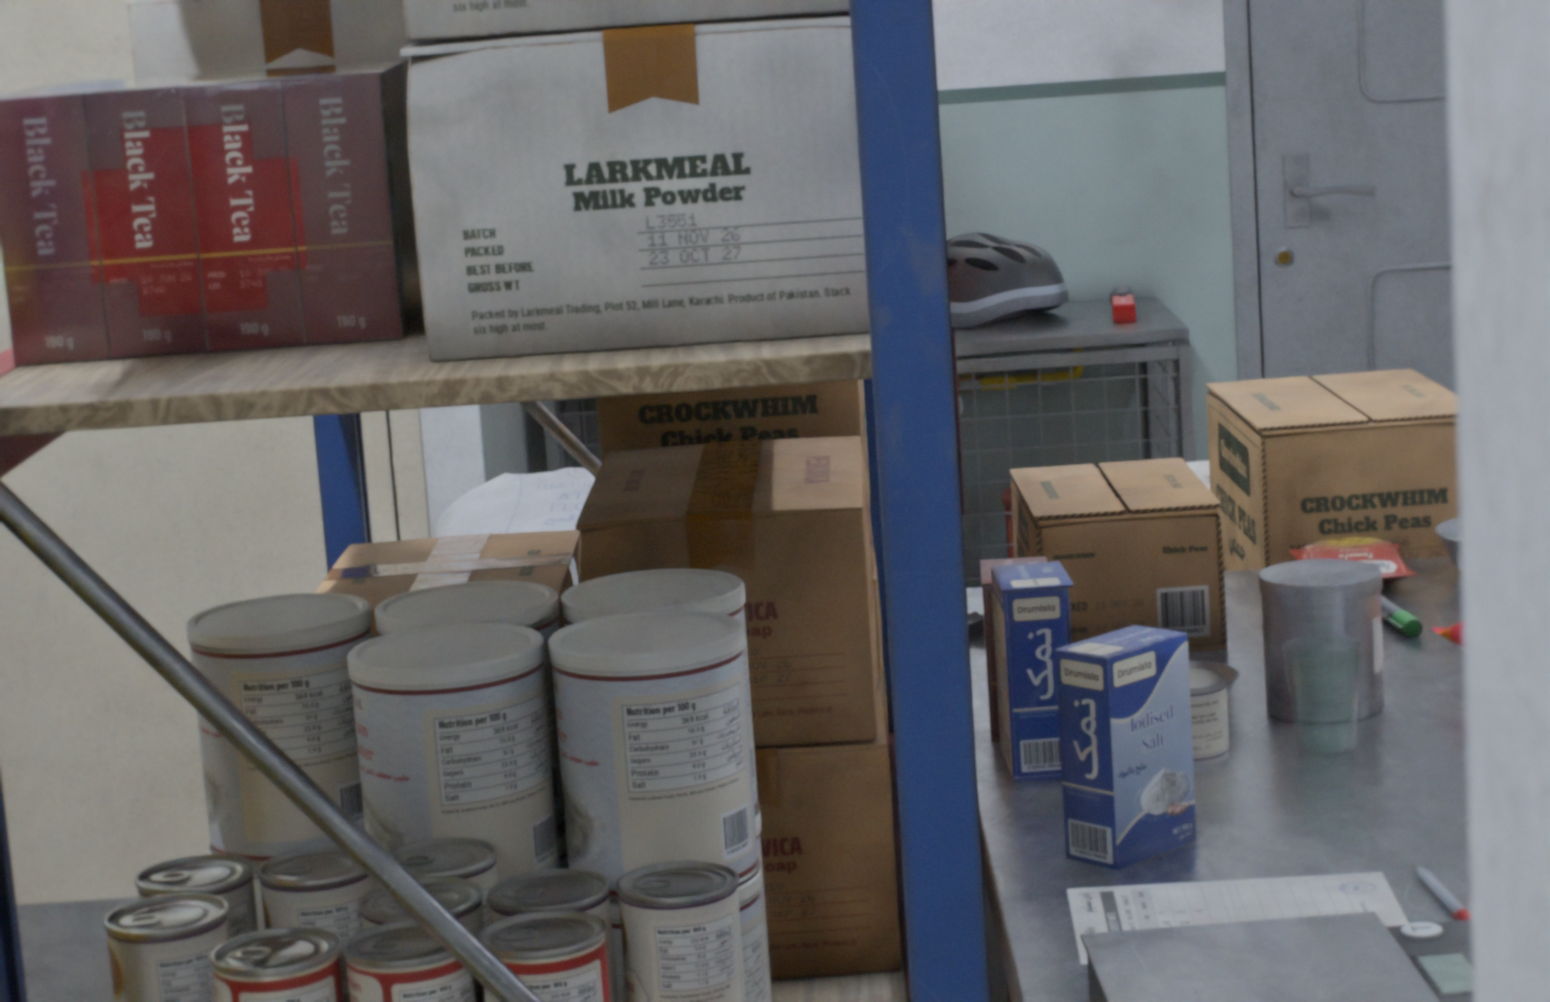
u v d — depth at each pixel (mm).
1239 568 3179
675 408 2528
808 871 2233
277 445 4002
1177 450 4637
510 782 1923
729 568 2196
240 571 4031
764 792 2222
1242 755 2296
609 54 1565
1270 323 4999
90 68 3914
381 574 2696
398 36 2059
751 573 2196
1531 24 271
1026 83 4928
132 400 1540
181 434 3999
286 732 2040
